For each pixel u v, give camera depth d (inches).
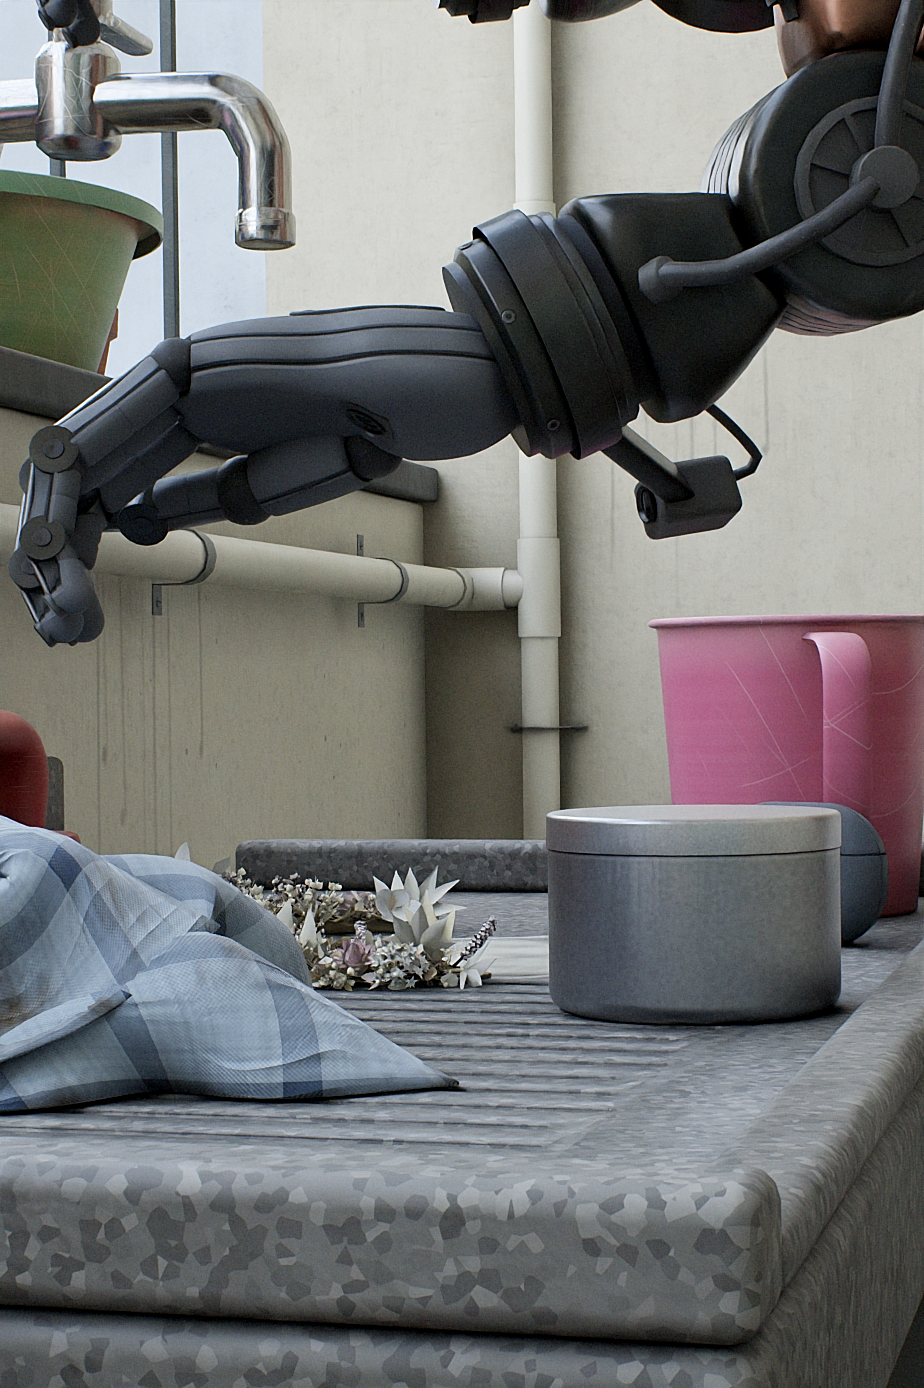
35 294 55.77
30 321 55.90
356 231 74.21
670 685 39.08
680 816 26.91
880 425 70.33
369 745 68.51
